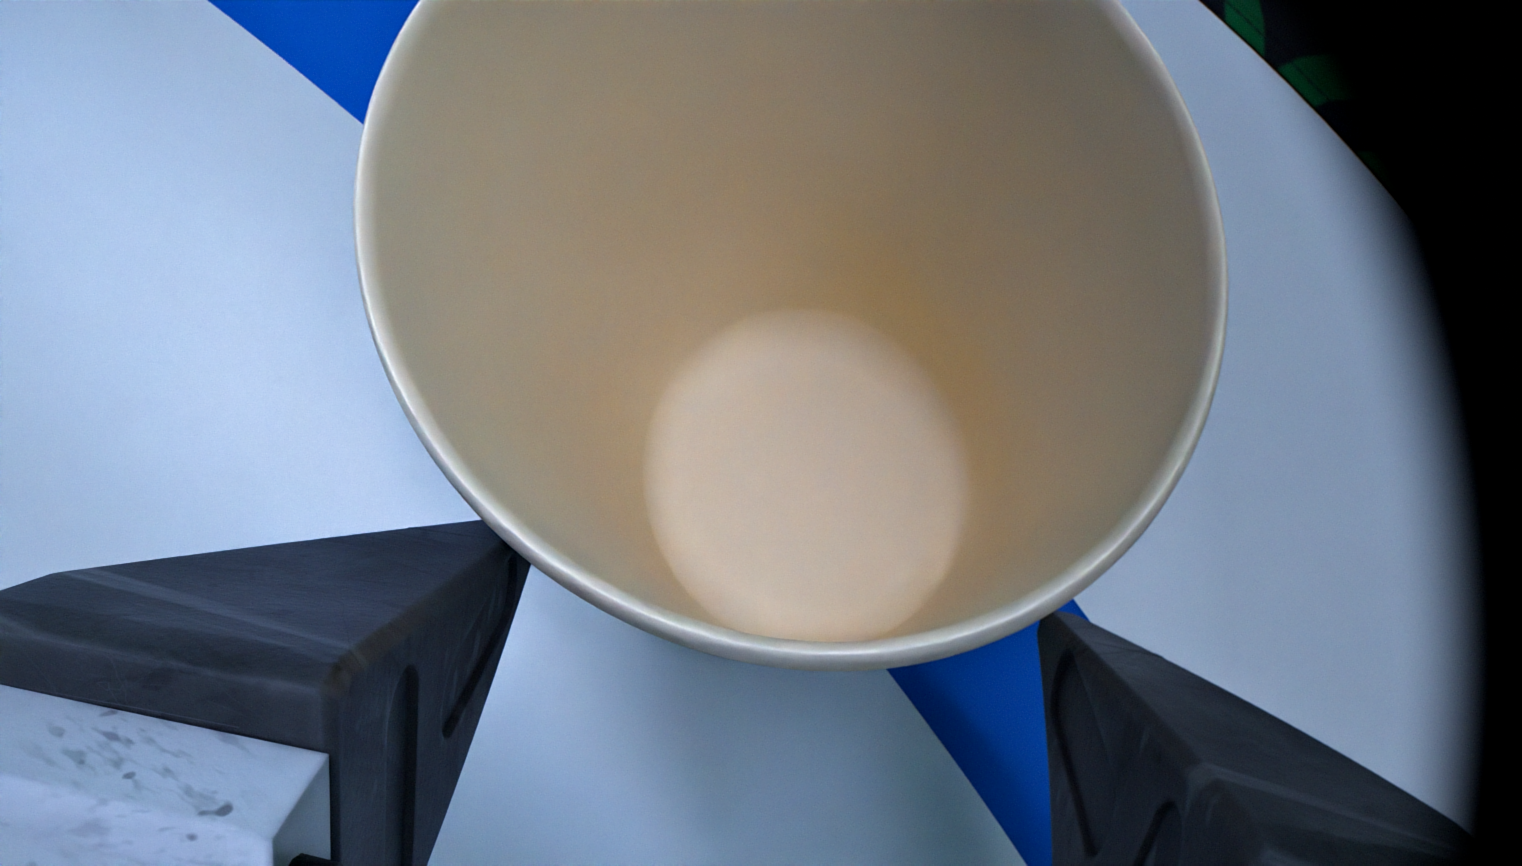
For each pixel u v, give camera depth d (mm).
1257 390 130
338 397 222
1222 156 130
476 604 93
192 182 242
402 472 214
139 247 248
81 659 70
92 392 252
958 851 158
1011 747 155
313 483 223
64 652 71
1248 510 131
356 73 223
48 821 66
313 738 65
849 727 170
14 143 270
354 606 78
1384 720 113
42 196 264
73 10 264
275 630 71
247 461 231
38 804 66
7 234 268
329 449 222
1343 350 118
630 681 190
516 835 199
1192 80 132
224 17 241
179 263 242
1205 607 136
